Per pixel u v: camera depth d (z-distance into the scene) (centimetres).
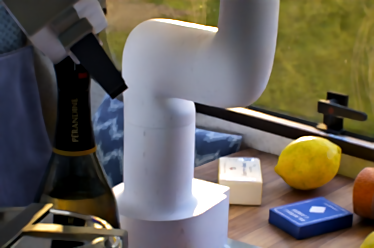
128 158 96.0
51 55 72.0
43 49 68.6
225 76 85.2
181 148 94.7
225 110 147.6
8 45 174.4
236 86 85.7
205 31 89.0
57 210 61.2
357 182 114.5
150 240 94.7
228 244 106.1
